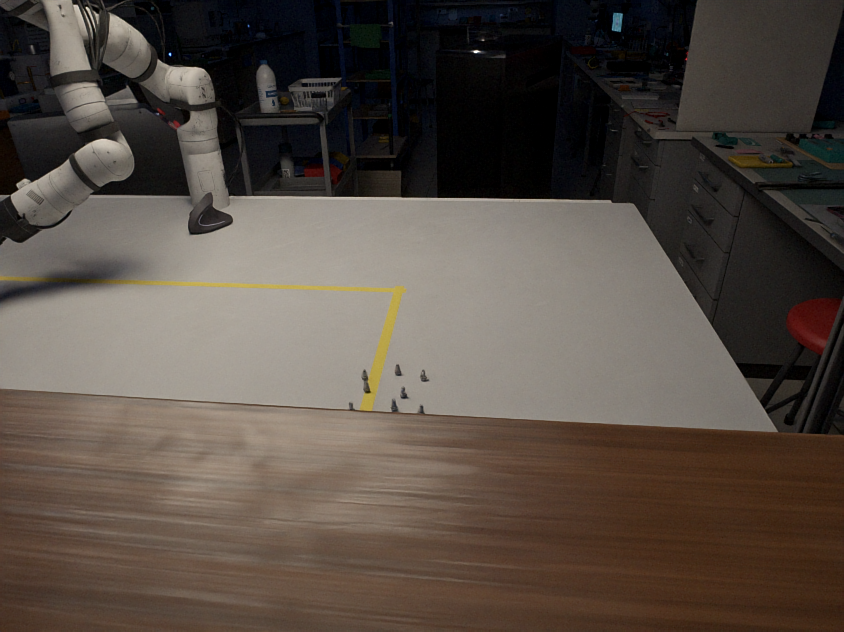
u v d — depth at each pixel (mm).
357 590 144
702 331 897
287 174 2830
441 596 142
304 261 1167
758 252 1904
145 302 1028
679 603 138
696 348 855
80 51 976
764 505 164
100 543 158
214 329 939
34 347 903
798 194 1556
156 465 184
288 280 1092
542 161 3094
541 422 198
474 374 812
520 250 1189
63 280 1118
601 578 145
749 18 2038
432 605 140
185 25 5509
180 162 2460
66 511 168
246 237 1290
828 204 1482
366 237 1271
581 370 814
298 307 997
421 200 1494
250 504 169
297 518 164
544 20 7226
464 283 1062
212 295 1045
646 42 4329
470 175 2584
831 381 514
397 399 767
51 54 957
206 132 1373
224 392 789
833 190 1581
